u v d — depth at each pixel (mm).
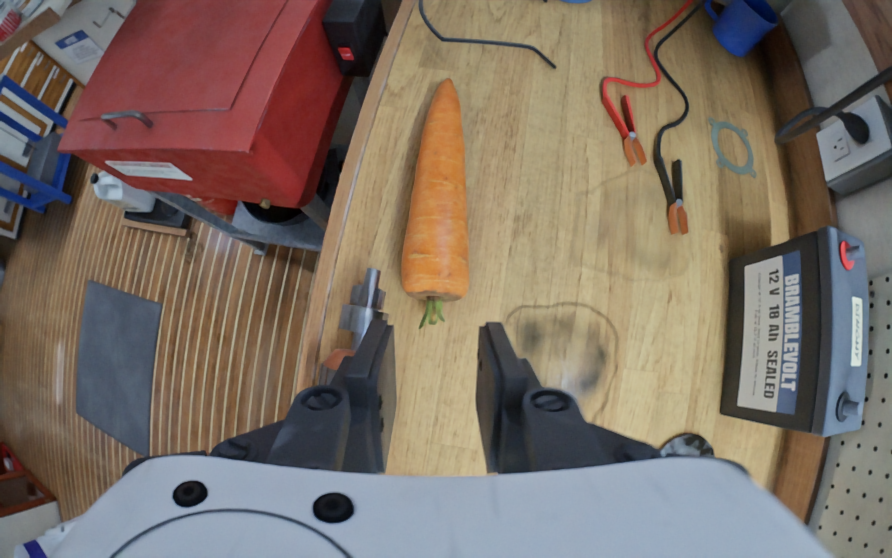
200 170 463
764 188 398
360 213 366
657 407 349
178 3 413
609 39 418
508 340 103
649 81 410
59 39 503
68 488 1004
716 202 388
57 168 1114
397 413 339
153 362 1162
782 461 338
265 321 1219
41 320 1134
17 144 988
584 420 69
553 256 368
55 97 1194
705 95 414
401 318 352
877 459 189
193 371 1173
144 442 1104
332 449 58
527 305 359
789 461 326
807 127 197
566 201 377
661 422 347
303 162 535
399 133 381
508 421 78
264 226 1055
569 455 59
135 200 1097
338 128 1162
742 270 348
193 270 1231
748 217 389
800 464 305
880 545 136
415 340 350
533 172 381
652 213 381
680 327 363
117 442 1092
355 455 75
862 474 203
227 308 1217
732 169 397
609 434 73
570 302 362
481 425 106
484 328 115
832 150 292
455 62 399
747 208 391
